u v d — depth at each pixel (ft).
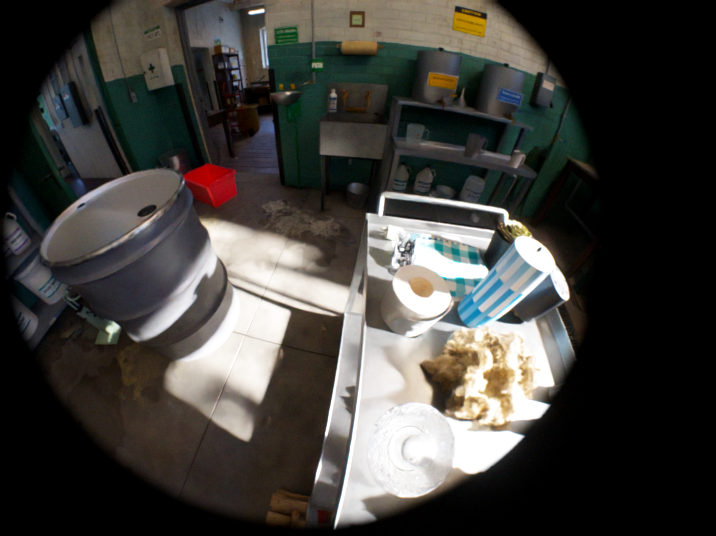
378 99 5.198
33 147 1.901
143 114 6.175
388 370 1.027
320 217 6.345
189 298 2.546
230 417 2.577
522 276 0.775
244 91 20.770
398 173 5.814
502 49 3.326
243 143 12.756
